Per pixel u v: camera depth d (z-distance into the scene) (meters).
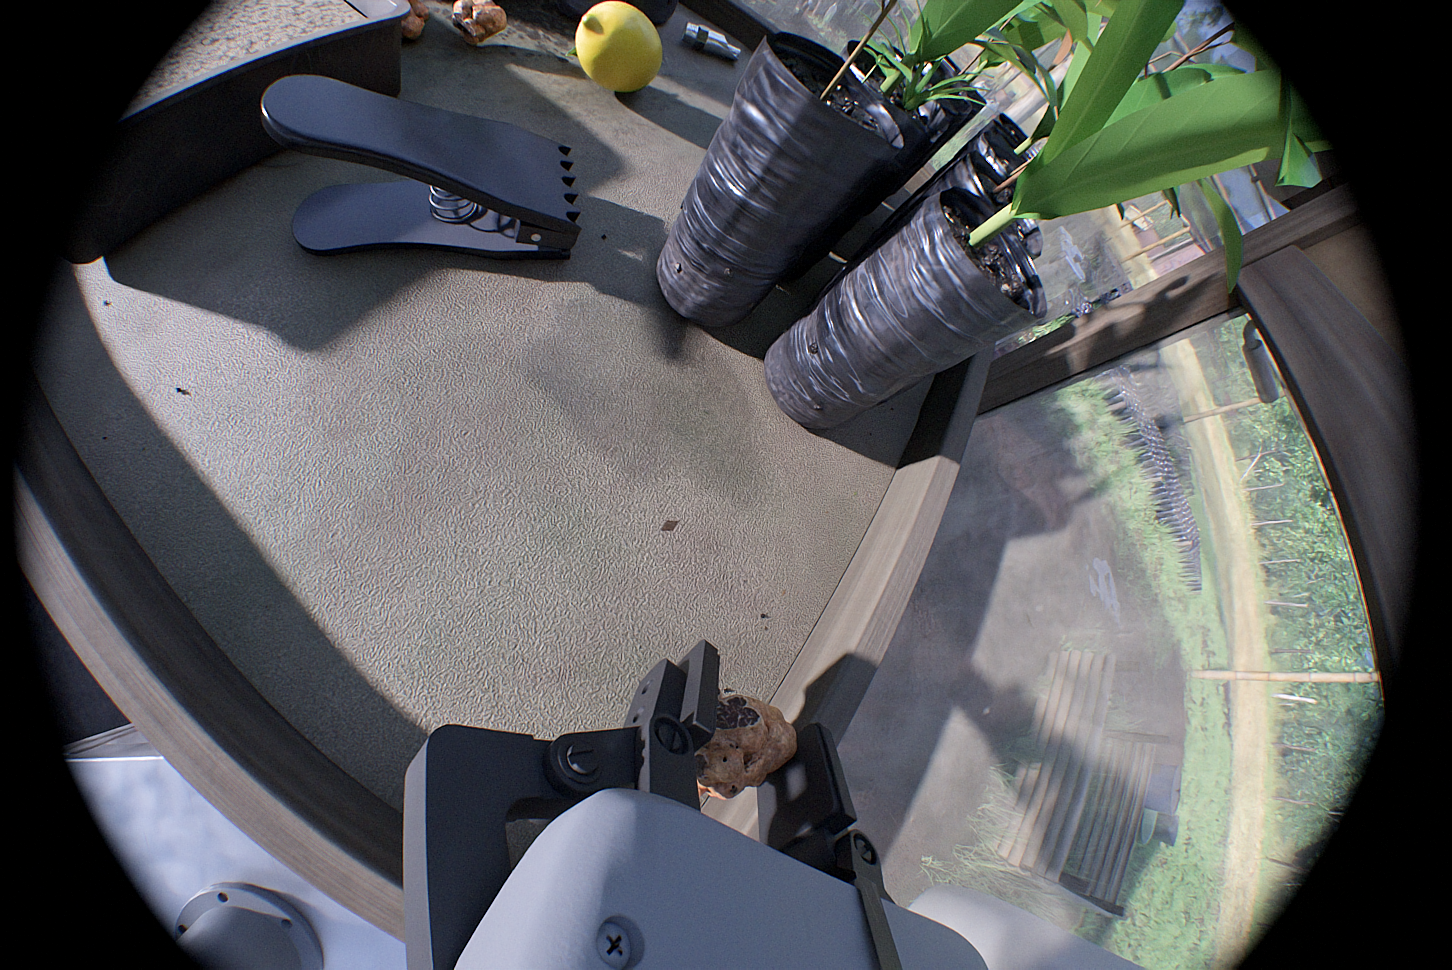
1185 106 0.054
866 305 0.162
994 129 0.222
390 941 0.195
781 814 0.105
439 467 0.165
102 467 0.094
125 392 0.102
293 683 0.119
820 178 0.132
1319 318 0.162
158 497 0.107
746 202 0.150
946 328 0.144
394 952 0.193
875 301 0.158
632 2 0.283
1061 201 0.105
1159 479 2.816
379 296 0.164
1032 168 0.109
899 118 0.150
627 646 0.178
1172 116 0.058
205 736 0.078
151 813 0.143
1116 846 1.317
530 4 0.251
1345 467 0.121
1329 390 0.142
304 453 0.141
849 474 0.257
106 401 0.097
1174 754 2.484
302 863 0.081
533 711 0.156
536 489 0.181
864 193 0.194
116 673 0.067
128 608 0.078
